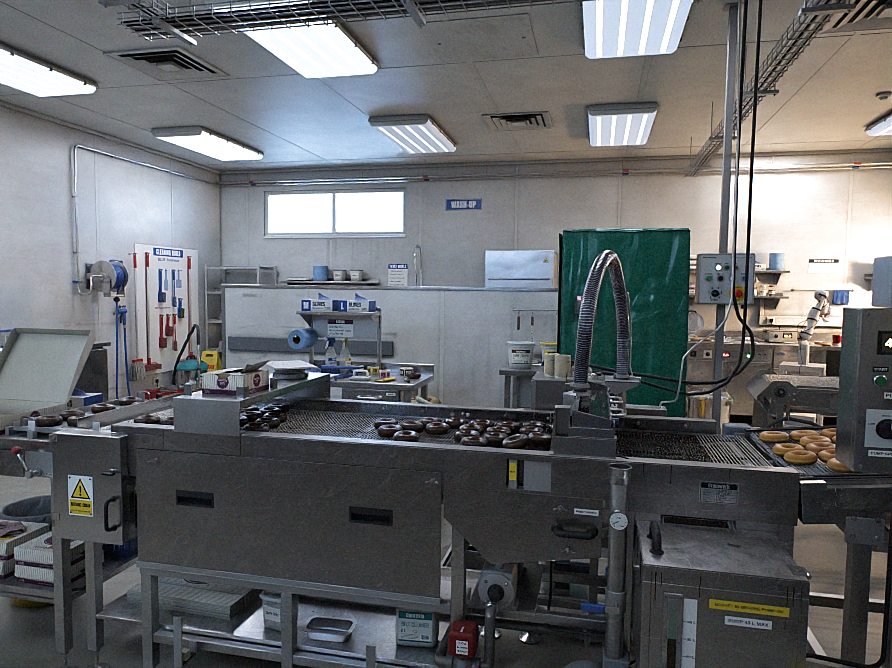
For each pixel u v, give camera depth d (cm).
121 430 220.2
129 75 483.9
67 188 628.7
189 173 814.2
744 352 676.0
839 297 708.1
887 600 161.5
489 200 796.8
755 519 175.0
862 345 147.6
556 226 780.1
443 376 540.6
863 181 701.4
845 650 173.4
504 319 525.5
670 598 151.4
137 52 433.9
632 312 369.8
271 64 456.4
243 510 210.7
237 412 208.9
